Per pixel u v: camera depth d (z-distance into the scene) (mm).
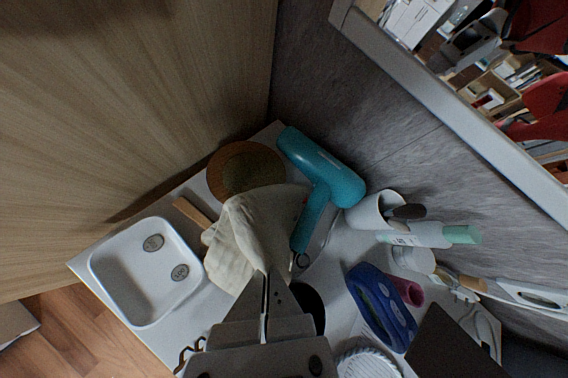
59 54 106
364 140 278
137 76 146
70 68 114
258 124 393
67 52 108
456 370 244
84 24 105
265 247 139
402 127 222
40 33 96
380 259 318
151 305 195
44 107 117
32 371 616
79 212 197
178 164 274
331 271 280
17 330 602
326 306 258
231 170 268
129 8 115
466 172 209
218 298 221
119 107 152
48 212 170
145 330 190
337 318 256
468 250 295
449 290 340
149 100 168
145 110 172
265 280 115
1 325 583
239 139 374
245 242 142
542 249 213
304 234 231
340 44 202
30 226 166
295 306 95
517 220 209
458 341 267
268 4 193
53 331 665
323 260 283
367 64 198
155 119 187
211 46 177
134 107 162
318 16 197
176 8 134
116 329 718
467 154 195
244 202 198
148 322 182
